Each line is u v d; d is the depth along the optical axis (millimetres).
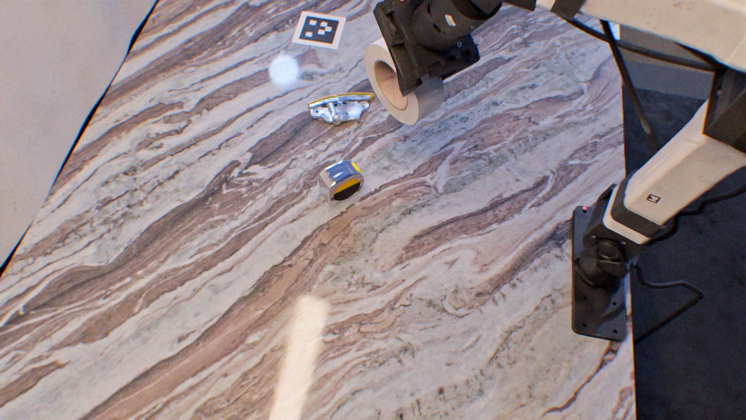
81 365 719
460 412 706
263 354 734
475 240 829
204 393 706
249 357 731
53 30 799
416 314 768
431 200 861
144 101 939
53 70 816
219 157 887
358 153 900
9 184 758
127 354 728
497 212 854
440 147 912
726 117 469
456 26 554
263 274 790
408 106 741
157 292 771
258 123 924
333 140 912
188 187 857
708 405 1518
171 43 1007
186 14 1046
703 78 2126
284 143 905
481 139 923
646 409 1507
